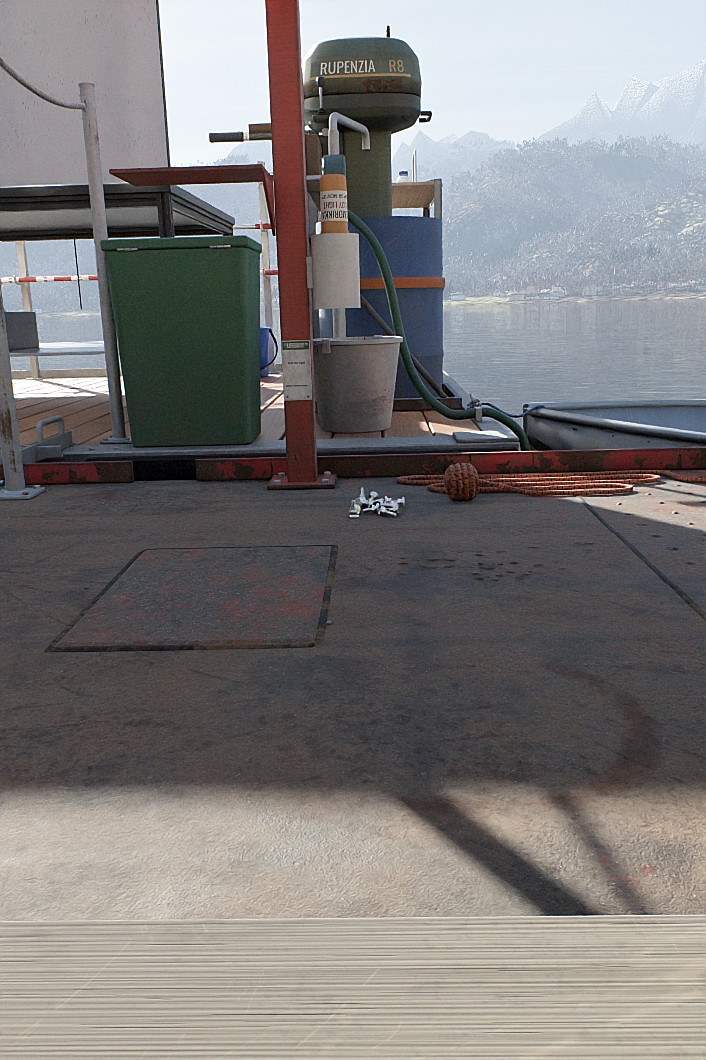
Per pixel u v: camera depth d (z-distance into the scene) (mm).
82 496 1842
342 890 573
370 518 1578
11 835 645
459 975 277
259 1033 257
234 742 774
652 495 1698
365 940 293
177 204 3238
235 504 1724
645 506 1610
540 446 3117
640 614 1059
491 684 876
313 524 1547
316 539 1446
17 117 3001
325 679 900
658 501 1646
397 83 3075
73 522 1613
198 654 976
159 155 3024
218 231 4139
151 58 2950
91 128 2393
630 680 876
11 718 832
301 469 1866
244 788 699
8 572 1309
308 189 2999
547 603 1107
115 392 2565
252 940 295
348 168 3246
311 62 3085
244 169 1565
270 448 2414
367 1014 262
